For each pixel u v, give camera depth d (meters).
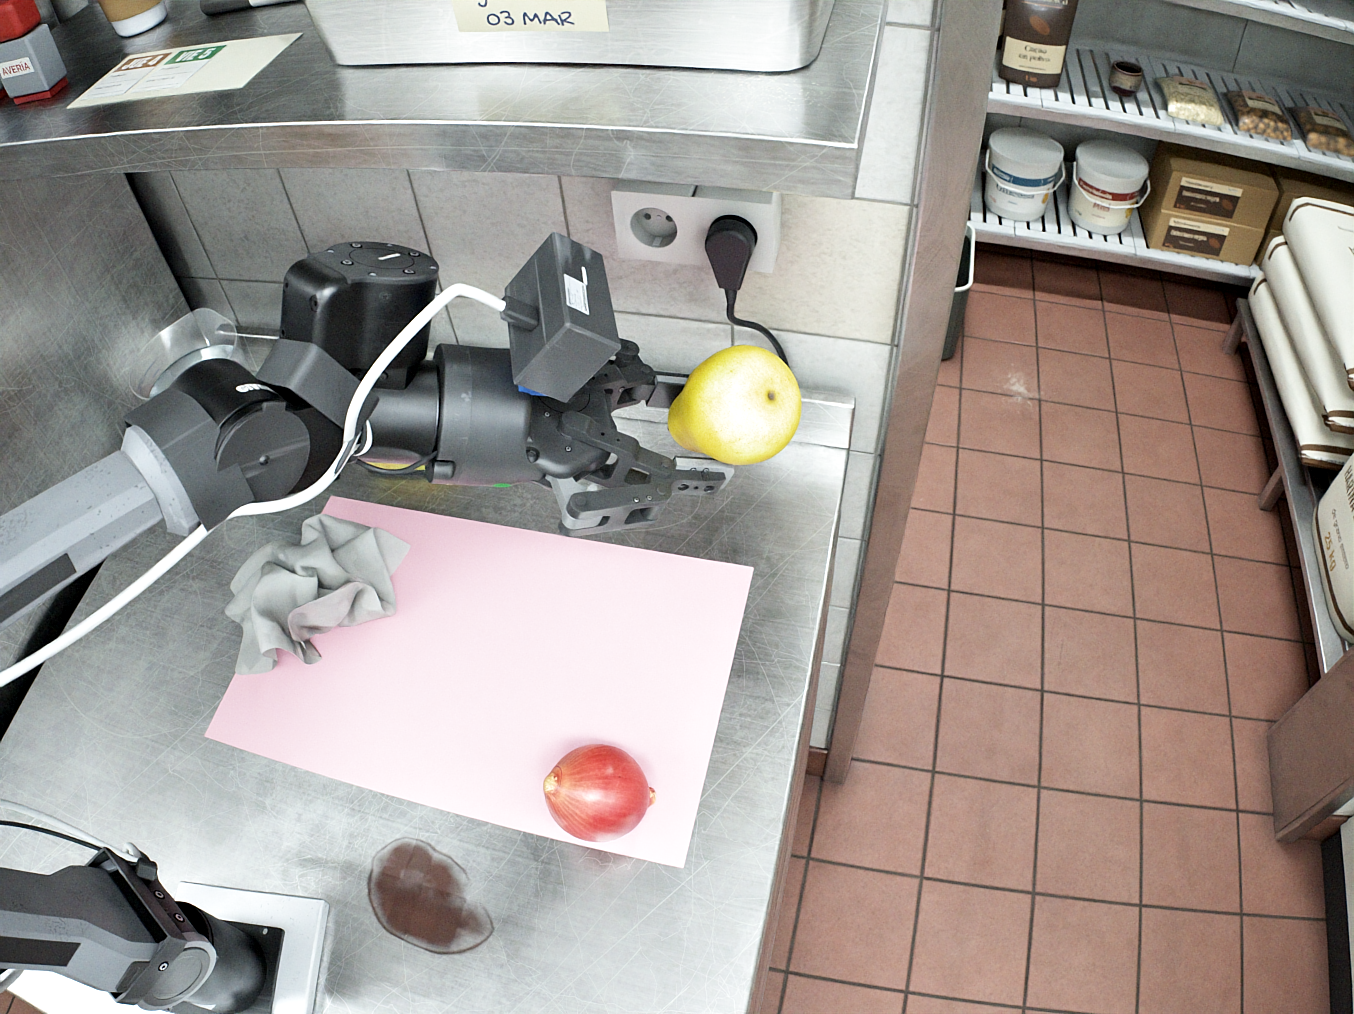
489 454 0.457
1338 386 1.650
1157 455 2.034
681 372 0.901
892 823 1.532
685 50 0.427
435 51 0.453
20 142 0.473
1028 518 1.935
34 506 0.328
